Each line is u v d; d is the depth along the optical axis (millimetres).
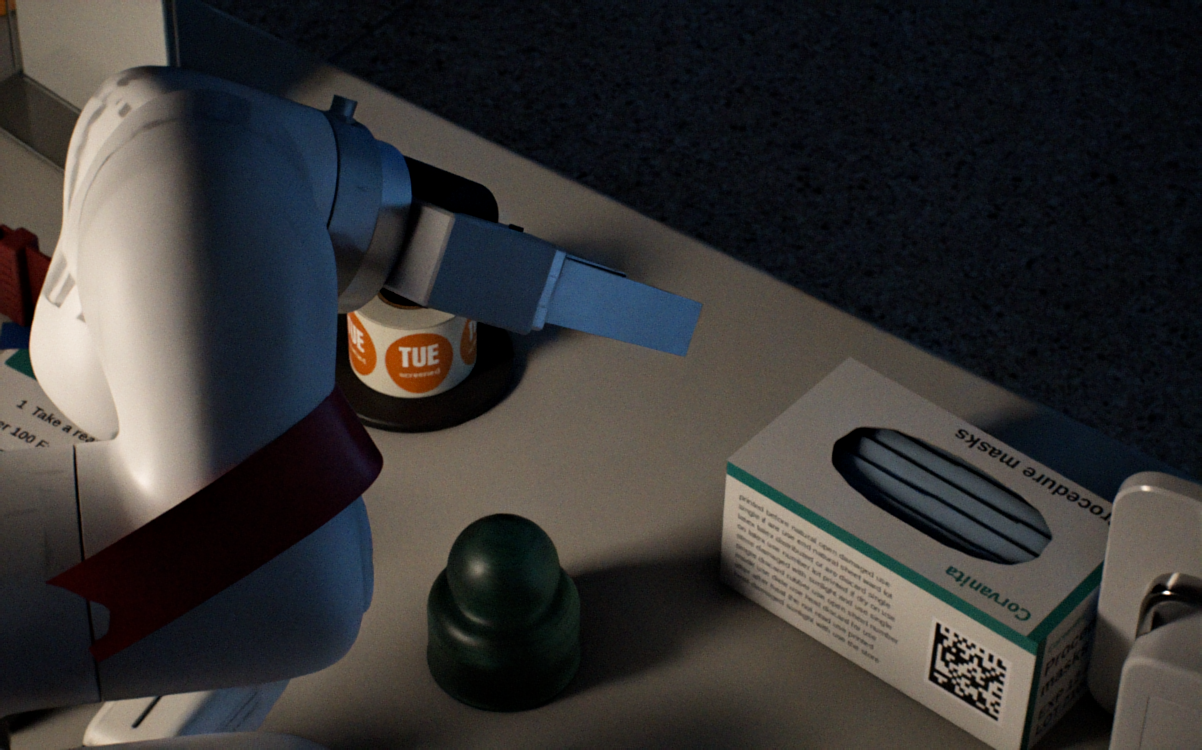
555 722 1474
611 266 1725
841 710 1483
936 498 1485
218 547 899
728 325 1690
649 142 3006
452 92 3058
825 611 1499
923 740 1470
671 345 1234
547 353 1670
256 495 899
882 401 1522
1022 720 1440
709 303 1703
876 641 1484
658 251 1735
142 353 894
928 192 2959
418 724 1470
